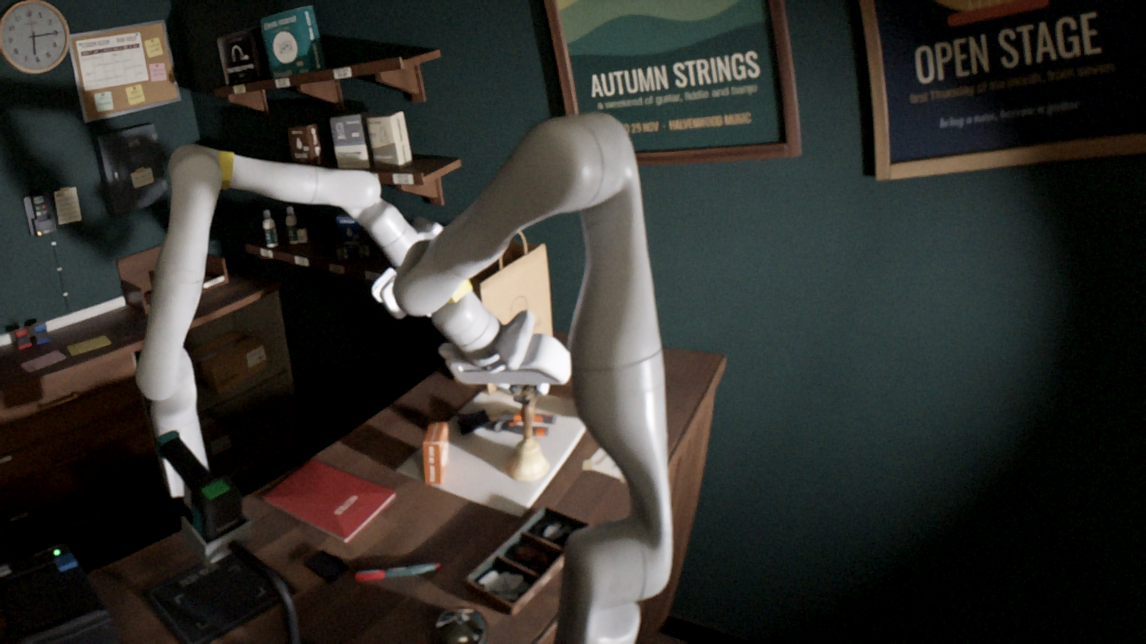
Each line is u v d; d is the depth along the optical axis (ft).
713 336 2.575
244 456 7.059
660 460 1.041
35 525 5.517
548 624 1.425
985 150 0.985
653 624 2.069
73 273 7.579
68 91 8.001
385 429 3.425
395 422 3.466
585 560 1.035
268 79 6.416
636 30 3.131
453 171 4.737
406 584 2.032
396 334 5.479
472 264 1.922
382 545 2.367
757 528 1.855
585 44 3.498
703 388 2.311
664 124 2.986
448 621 1.607
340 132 5.553
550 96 3.826
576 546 1.102
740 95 2.485
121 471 6.048
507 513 2.233
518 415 2.934
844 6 1.831
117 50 8.334
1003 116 0.898
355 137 5.402
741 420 2.243
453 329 2.213
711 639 1.781
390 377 5.573
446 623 1.604
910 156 1.422
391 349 5.551
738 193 2.510
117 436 6.096
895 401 1.238
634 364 1.175
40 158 7.690
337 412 6.408
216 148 8.294
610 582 0.938
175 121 8.554
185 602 2.313
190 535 2.207
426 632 1.687
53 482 5.708
